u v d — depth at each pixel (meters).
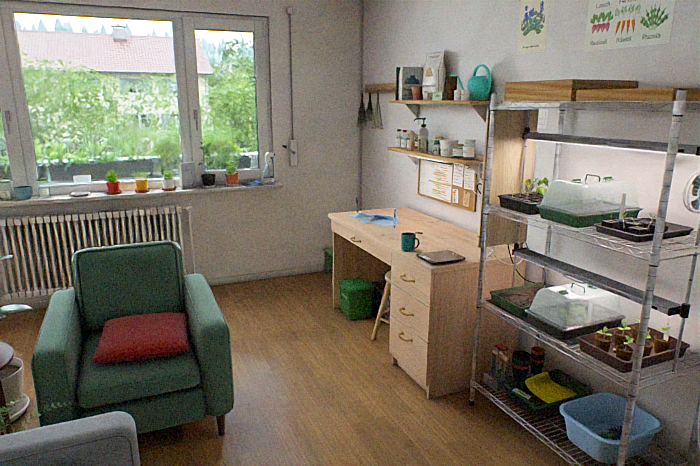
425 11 3.551
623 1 2.186
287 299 4.157
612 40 2.253
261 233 4.533
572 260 2.582
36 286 3.812
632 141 1.928
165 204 4.152
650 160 2.147
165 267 2.657
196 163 4.191
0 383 2.344
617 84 2.043
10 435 1.519
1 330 3.587
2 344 2.298
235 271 4.521
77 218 3.807
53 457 1.475
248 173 4.380
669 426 2.188
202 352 2.286
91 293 2.524
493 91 2.995
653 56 2.091
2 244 3.715
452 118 3.388
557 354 2.739
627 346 1.938
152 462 2.285
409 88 3.623
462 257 2.681
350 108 4.587
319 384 2.915
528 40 2.704
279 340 3.447
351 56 4.476
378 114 4.342
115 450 1.538
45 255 3.785
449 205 3.519
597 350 1.953
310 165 4.564
